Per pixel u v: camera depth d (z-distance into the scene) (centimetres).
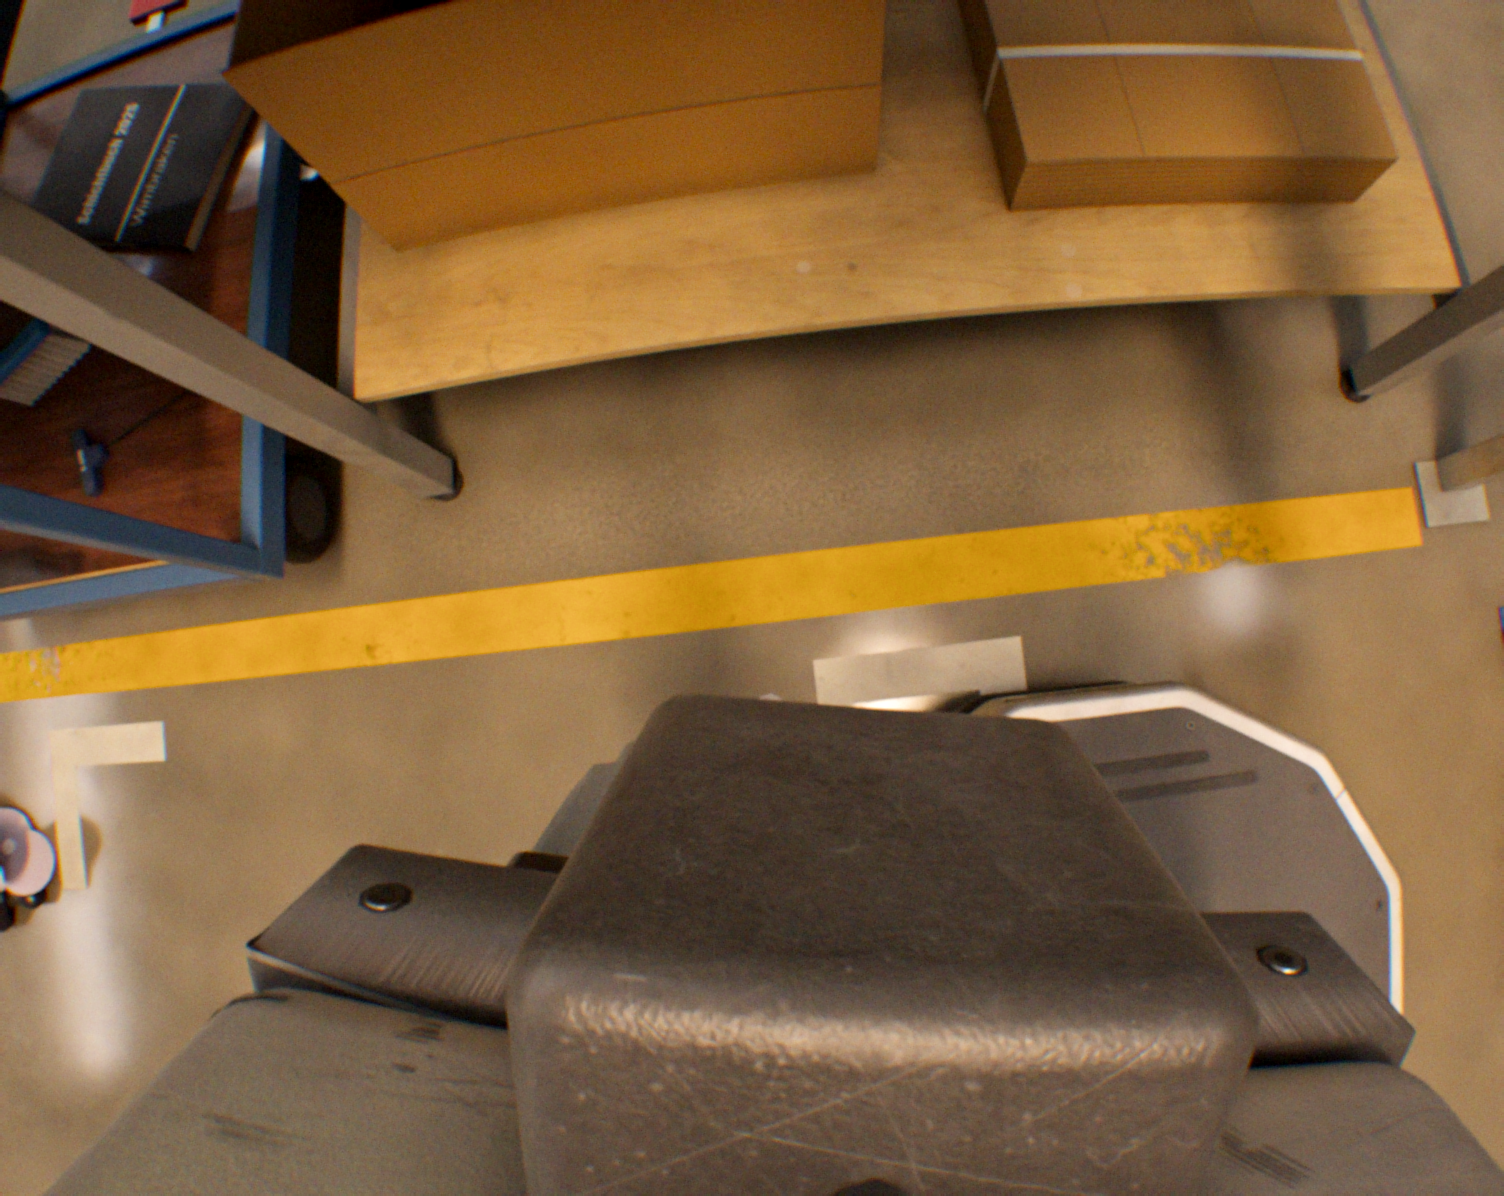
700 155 65.3
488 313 71.2
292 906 6.4
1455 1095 78.9
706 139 63.2
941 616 89.0
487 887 7.1
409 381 71.1
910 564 89.7
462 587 92.6
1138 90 61.5
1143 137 61.0
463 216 69.0
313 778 91.5
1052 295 68.3
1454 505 85.8
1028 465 90.1
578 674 90.8
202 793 92.2
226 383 53.2
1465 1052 79.4
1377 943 58.0
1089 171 63.0
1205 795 60.3
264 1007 5.1
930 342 92.2
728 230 70.6
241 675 93.3
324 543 91.1
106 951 90.9
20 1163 88.5
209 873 91.1
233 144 78.2
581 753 89.9
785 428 92.2
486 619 92.0
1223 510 88.2
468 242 72.2
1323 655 85.8
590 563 91.9
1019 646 88.1
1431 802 83.1
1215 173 63.2
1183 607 87.5
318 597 93.7
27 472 76.8
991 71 65.5
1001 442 90.6
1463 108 91.5
